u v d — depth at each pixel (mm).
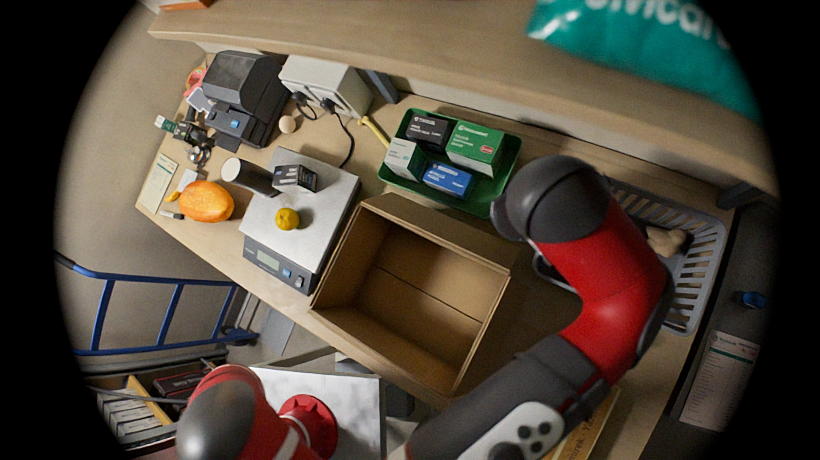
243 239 939
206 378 412
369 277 789
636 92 164
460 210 723
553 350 286
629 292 269
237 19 278
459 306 713
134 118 1047
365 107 869
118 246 1155
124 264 1201
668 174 637
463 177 710
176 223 1048
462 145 670
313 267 779
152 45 993
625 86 166
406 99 856
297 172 749
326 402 871
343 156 884
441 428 282
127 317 1278
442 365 671
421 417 1303
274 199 851
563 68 178
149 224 1251
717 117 148
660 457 1178
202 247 987
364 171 855
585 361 265
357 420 837
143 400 1263
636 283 266
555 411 254
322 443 824
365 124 881
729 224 583
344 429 843
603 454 582
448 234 593
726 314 596
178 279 1253
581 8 139
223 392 297
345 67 748
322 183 814
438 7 211
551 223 275
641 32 130
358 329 645
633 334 264
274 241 827
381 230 763
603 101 168
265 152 973
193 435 243
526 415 257
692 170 606
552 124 709
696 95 146
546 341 304
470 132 670
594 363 264
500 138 649
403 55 212
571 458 570
